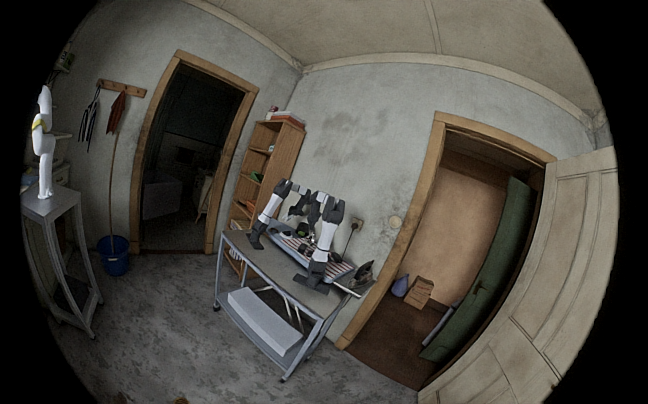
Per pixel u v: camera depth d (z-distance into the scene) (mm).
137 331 450
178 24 577
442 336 1024
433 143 946
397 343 1307
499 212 1693
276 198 1052
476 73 691
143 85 682
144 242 1274
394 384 768
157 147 2012
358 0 612
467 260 1957
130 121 728
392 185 1126
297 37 1229
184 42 751
